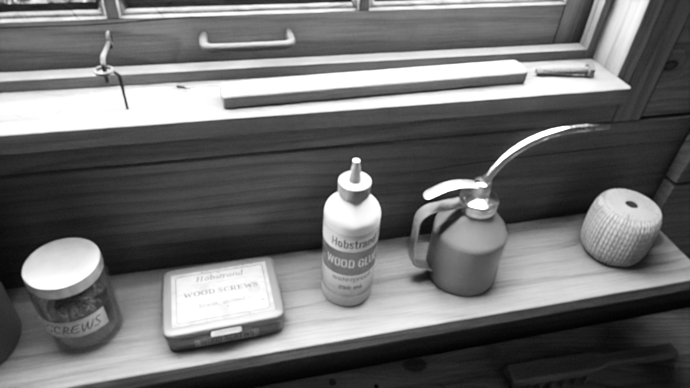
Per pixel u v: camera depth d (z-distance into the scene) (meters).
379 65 0.525
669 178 0.676
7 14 0.441
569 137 0.595
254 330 0.500
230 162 0.509
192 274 0.529
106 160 0.474
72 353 0.484
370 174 0.560
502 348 0.798
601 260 0.608
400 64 0.529
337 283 0.521
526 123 0.565
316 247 0.611
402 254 0.608
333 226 0.479
